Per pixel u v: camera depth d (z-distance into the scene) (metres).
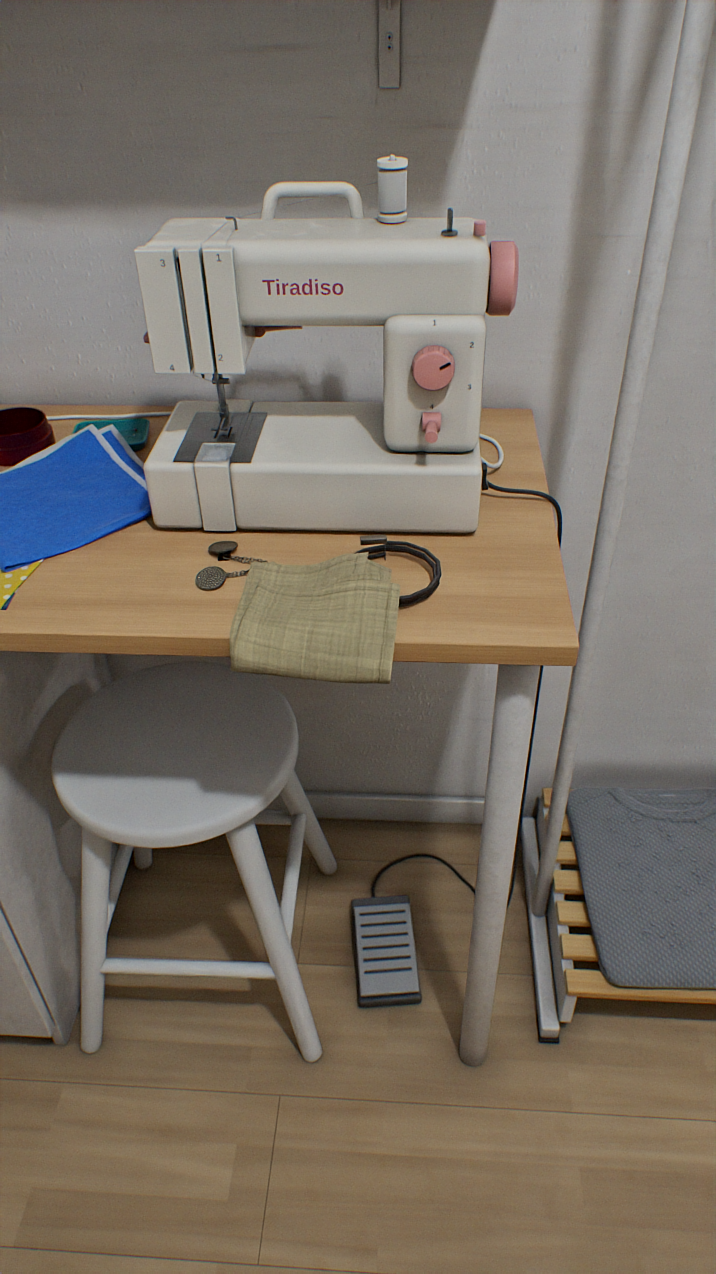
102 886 1.079
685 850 1.294
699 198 0.910
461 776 1.470
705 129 0.872
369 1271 1.024
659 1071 1.194
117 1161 1.121
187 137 0.907
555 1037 1.225
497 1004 1.272
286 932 1.118
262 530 0.860
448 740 1.420
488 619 0.743
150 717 1.101
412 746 1.434
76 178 0.938
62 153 0.924
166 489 0.827
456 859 1.470
